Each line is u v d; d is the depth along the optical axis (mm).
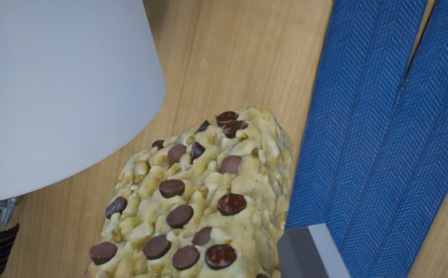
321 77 254
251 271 146
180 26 260
